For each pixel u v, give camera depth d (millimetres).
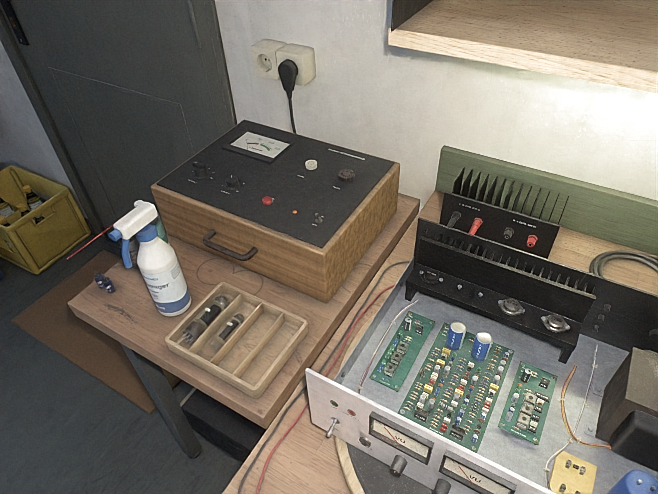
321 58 978
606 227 861
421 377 617
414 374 633
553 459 545
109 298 889
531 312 642
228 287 861
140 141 1525
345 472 562
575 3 589
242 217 845
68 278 1957
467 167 936
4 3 1434
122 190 1796
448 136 937
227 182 897
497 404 597
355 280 898
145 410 1518
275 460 609
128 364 1648
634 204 809
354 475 558
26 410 1547
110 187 1832
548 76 773
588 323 651
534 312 642
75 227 2089
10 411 1546
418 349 654
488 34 523
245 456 1131
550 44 497
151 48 1229
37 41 1481
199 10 1051
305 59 956
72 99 1583
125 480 1374
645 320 601
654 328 601
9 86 1755
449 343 638
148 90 1342
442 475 497
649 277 809
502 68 803
